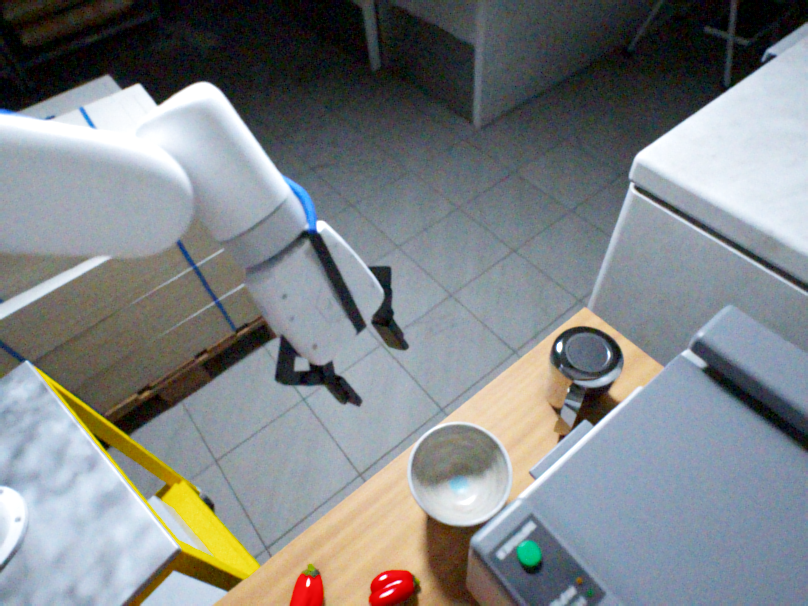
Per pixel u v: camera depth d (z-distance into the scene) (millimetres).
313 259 453
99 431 995
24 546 666
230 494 1453
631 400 512
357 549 637
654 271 979
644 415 502
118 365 1400
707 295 910
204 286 1423
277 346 1730
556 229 1937
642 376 741
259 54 2867
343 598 607
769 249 771
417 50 2363
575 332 670
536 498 465
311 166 2265
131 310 1318
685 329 998
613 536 442
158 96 2696
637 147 2169
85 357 1315
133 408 1520
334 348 475
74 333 1251
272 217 415
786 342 496
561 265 1836
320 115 2483
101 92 1620
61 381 1312
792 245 742
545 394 732
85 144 298
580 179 2084
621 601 414
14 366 1200
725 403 502
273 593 615
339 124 2429
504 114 2368
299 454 1505
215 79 2750
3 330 1132
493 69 2137
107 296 1250
